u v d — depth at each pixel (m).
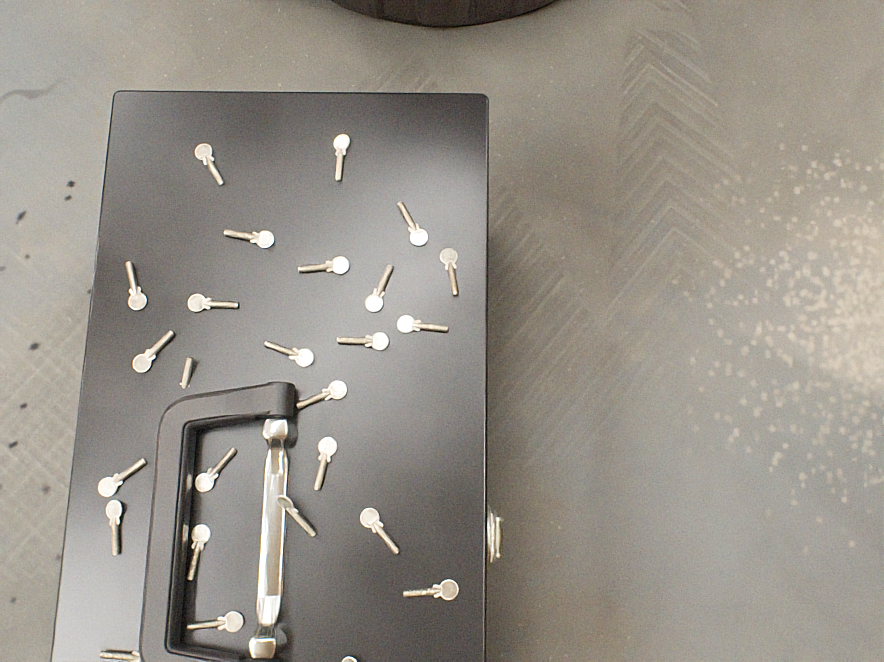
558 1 0.767
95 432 0.461
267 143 0.498
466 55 0.756
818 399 0.686
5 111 0.747
